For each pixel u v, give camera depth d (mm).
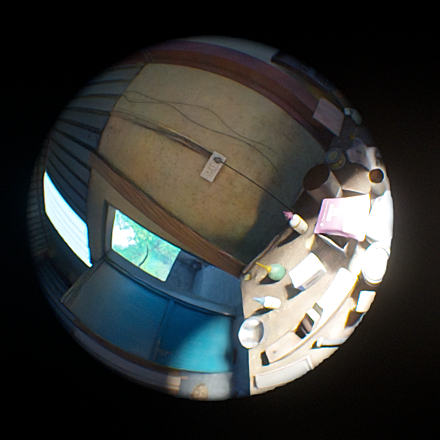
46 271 1061
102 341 1021
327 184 317
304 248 417
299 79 378
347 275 158
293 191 767
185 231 752
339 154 303
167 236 968
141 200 744
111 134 672
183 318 1149
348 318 97
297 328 207
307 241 418
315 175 432
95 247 1141
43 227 1165
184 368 575
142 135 689
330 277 240
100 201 900
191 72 477
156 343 713
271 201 809
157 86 526
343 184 307
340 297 144
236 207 845
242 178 771
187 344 863
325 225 278
